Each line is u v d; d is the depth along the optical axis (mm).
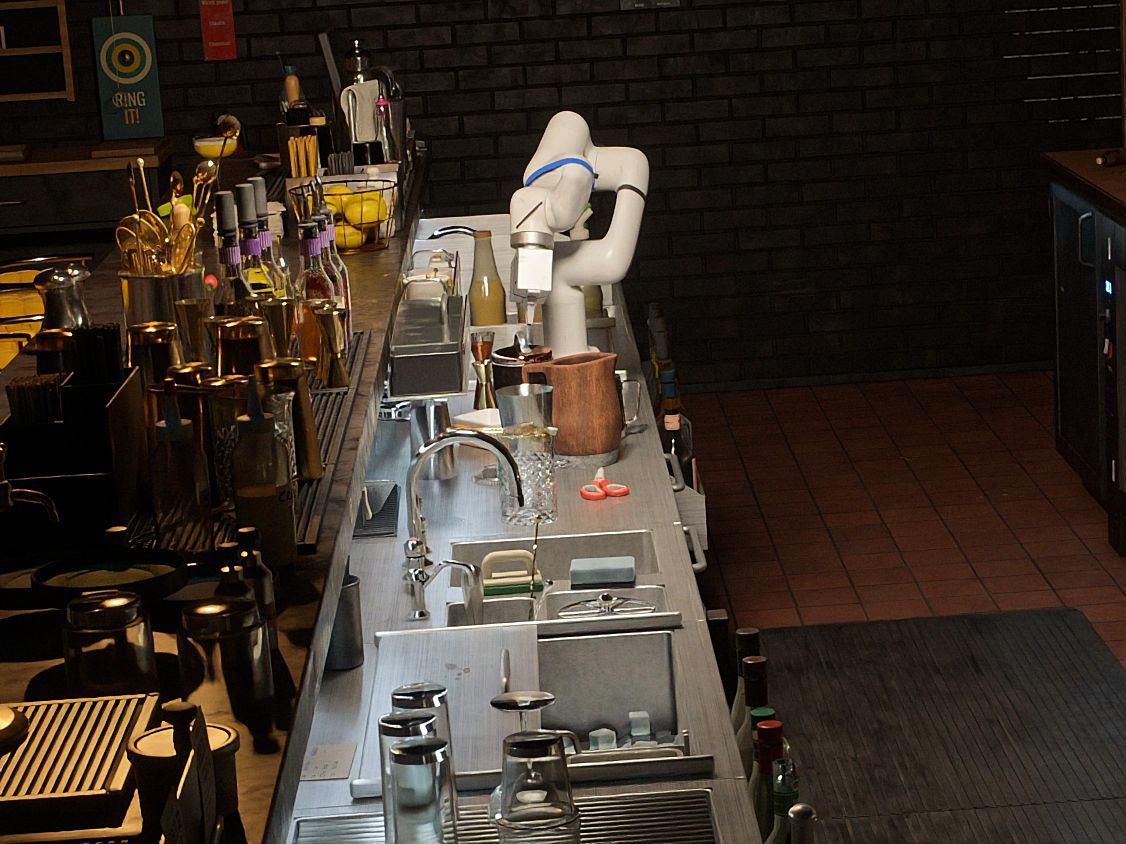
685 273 9313
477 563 4362
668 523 4393
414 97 9133
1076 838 5194
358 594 3721
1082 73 9221
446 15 9075
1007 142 9262
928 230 9319
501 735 3356
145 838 2211
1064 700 5988
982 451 8334
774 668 6332
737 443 8635
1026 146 9270
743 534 7543
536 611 3877
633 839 3058
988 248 9344
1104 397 7166
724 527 7629
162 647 2773
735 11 9117
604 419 4775
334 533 3185
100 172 8750
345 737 3445
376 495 4555
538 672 3598
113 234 9169
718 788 3186
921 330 9400
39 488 3153
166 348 3474
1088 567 7021
